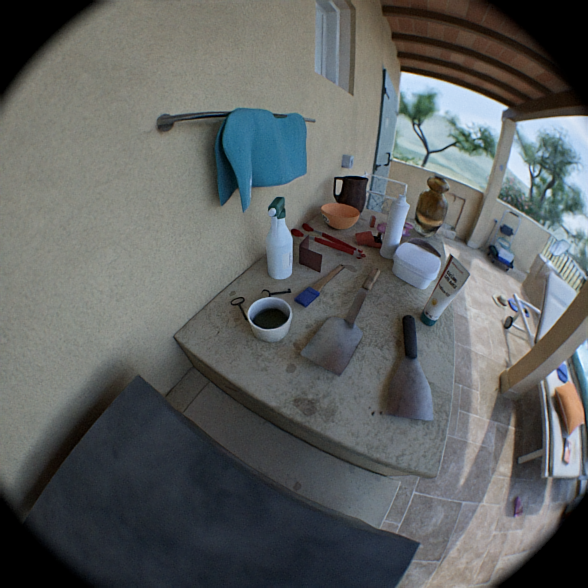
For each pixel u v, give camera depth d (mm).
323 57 599
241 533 117
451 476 697
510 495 409
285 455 362
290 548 107
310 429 293
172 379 453
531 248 2089
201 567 76
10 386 87
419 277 514
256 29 203
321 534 119
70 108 82
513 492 413
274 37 248
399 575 62
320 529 124
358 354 393
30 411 115
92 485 108
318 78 466
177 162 278
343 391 339
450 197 2715
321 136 658
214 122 294
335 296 513
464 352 1339
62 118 81
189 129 262
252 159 369
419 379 334
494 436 788
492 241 2521
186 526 112
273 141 365
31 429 108
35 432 114
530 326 1460
